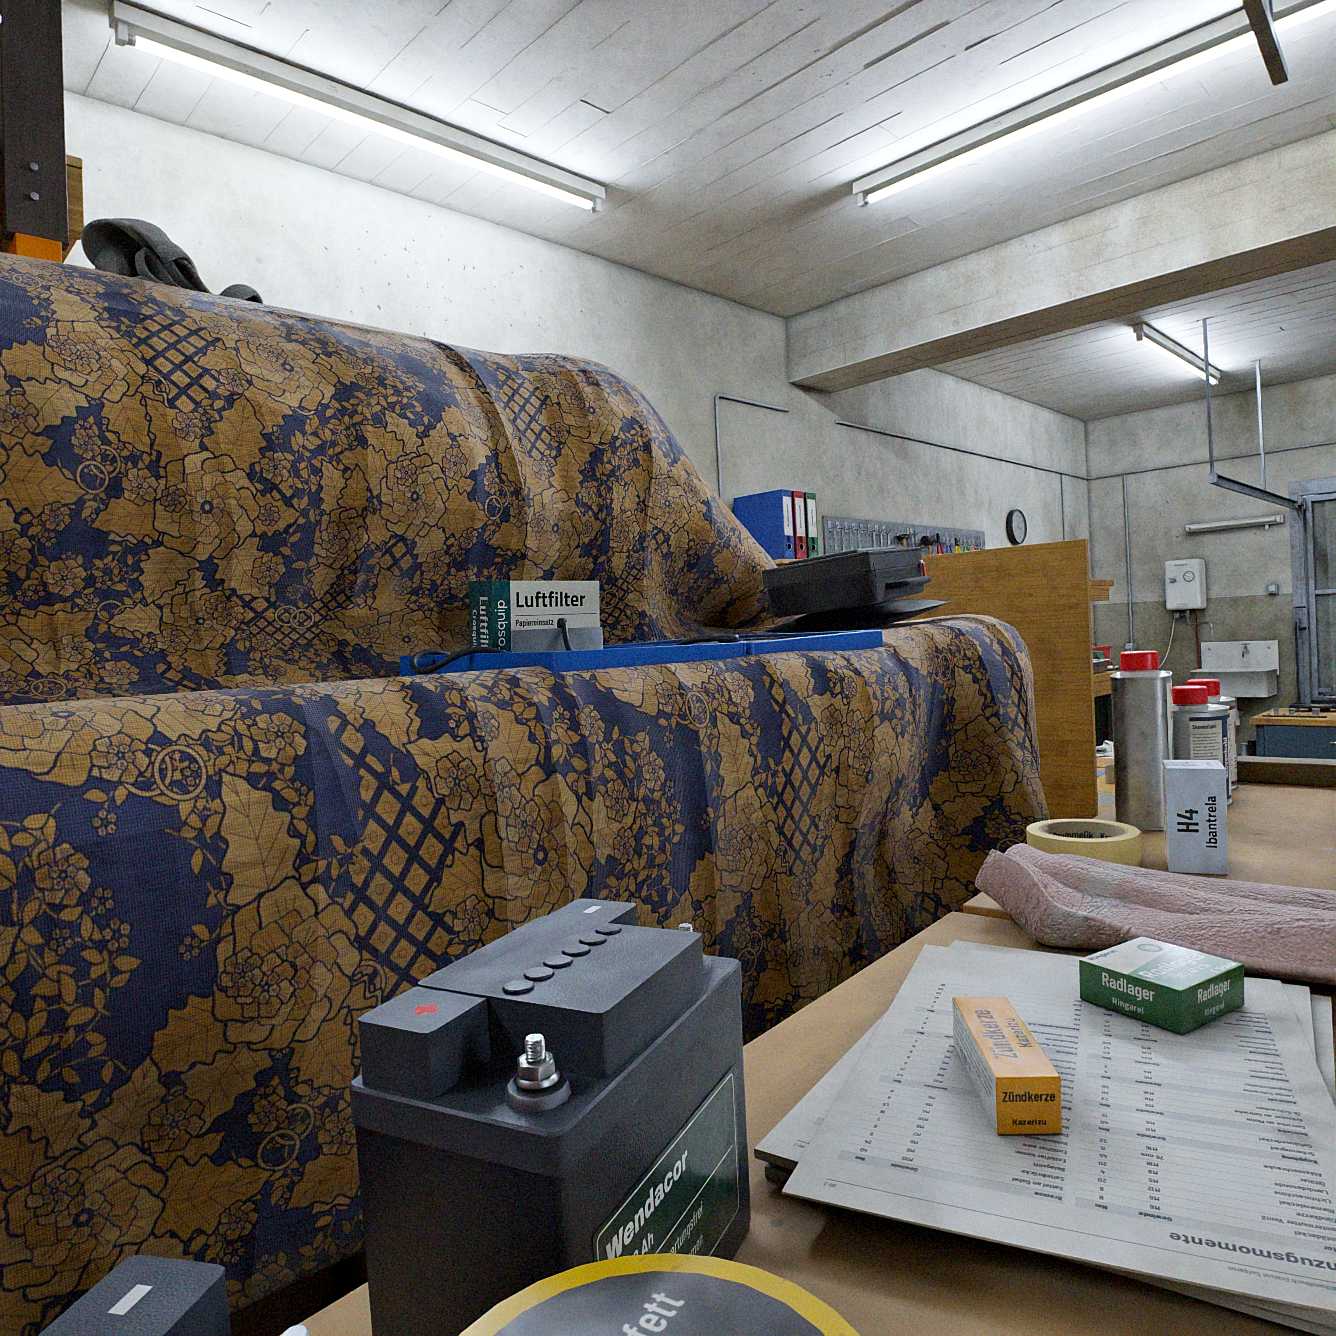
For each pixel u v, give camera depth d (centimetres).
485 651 93.2
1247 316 486.5
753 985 91.8
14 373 85.1
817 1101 42.7
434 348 131.1
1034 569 209.9
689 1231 30.4
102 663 95.9
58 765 53.2
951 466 580.5
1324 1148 35.8
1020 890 65.2
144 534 95.1
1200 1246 30.7
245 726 61.8
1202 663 685.5
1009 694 125.5
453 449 117.5
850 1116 40.9
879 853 112.2
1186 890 67.7
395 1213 26.2
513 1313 20.0
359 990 62.8
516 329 345.8
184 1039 55.1
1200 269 331.4
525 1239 24.1
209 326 104.6
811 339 451.7
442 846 68.1
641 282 392.2
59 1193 50.6
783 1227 35.6
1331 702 507.7
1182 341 528.4
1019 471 650.8
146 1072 53.7
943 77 259.6
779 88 262.1
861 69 254.4
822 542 480.9
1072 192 334.9
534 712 76.8
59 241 177.4
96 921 51.9
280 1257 59.0
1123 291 352.0
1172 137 296.8
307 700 66.1
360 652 116.1
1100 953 52.4
